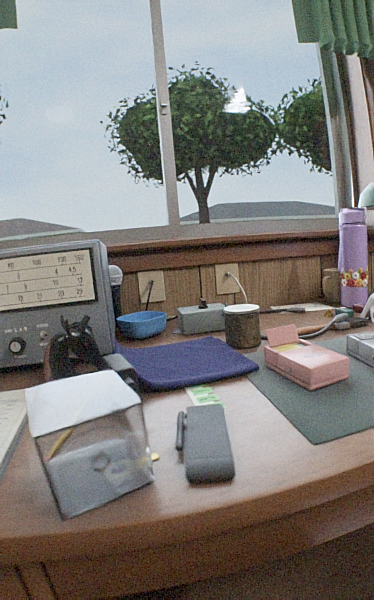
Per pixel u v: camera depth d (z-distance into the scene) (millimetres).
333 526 264
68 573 217
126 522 194
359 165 1015
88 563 219
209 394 385
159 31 853
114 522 194
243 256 889
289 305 890
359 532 839
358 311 723
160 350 567
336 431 273
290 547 257
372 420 280
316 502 221
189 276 881
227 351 521
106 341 528
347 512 265
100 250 511
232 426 307
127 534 192
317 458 242
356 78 920
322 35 727
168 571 235
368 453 236
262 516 212
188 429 289
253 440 280
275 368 425
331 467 228
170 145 920
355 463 227
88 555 190
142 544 196
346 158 1050
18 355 497
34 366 539
